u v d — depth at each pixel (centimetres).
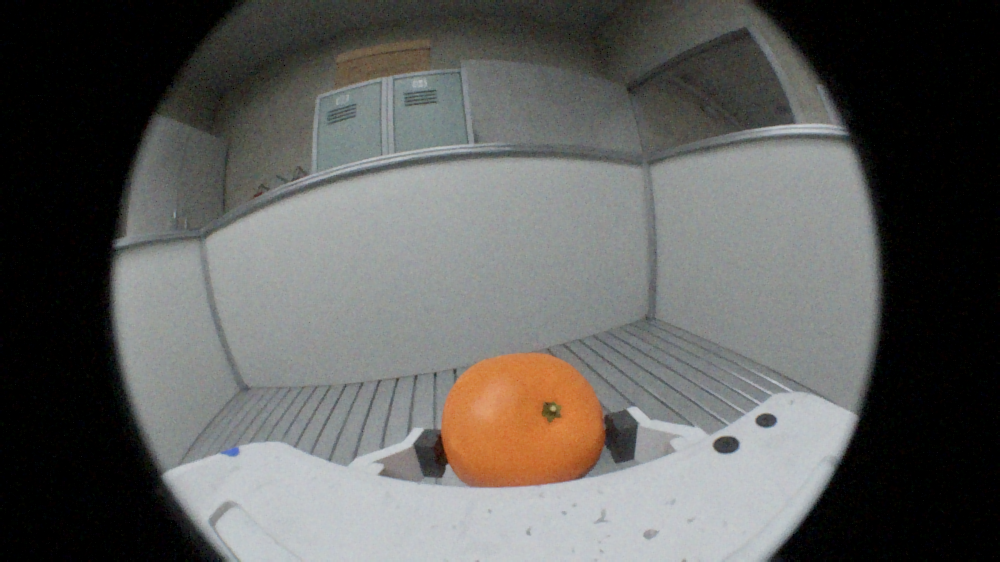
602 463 29.0
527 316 67.4
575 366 58.9
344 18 54.6
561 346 70.8
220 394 35.5
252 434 30.3
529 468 6.2
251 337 48.4
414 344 61.6
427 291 59.7
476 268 61.4
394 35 78.3
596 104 98.1
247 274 45.3
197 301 33.4
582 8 72.7
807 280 19.8
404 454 7.3
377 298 57.0
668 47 56.8
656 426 6.3
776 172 22.7
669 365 49.1
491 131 91.1
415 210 55.0
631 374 50.2
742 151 30.5
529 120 93.4
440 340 63.0
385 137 58.9
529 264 64.4
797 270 22.7
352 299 55.4
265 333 49.8
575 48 102.8
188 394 20.3
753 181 30.6
